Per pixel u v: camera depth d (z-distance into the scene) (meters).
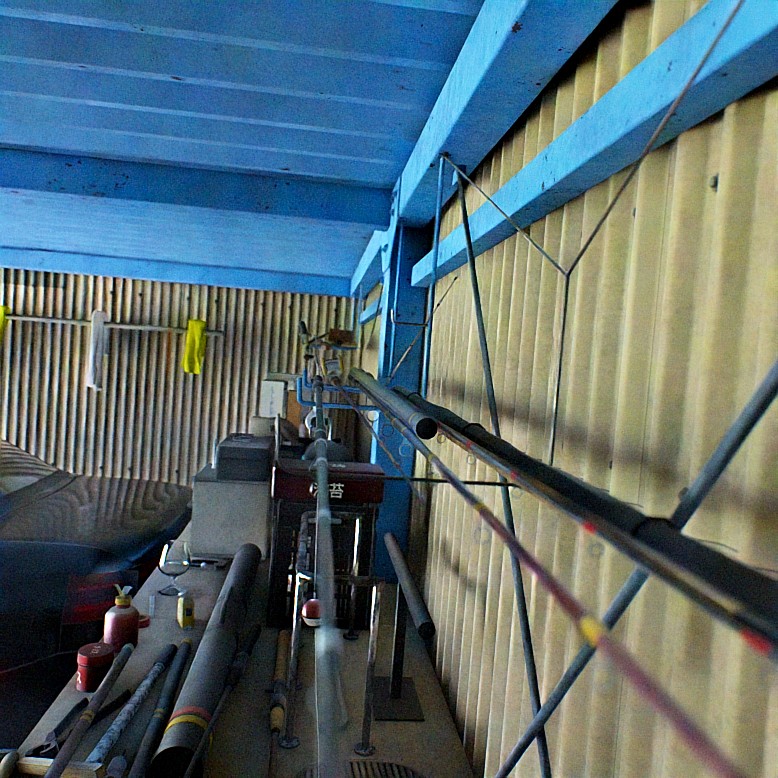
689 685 0.585
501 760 1.062
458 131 1.217
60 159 2.014
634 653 0.671
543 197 0.924
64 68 1.507
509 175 1.307
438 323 1.926
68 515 2.944
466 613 1.353
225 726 1.283
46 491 3.236
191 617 1.711
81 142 1.940
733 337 0.568
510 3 0.842
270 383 3.974
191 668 1.358
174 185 2.054
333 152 1.820
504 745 1.056
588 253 0.870
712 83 0.534
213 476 2.288
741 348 0.564
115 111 1.730
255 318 4.784
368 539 1.771
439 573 1.654
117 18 1.152
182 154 1.974
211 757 1.183
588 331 0.869
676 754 0.591
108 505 3.157
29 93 1.538
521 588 0.838
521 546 0.360
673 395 0.648
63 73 1.513
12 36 1.312
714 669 0.572
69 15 1.148
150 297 4.681
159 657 1.481
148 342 4.698
